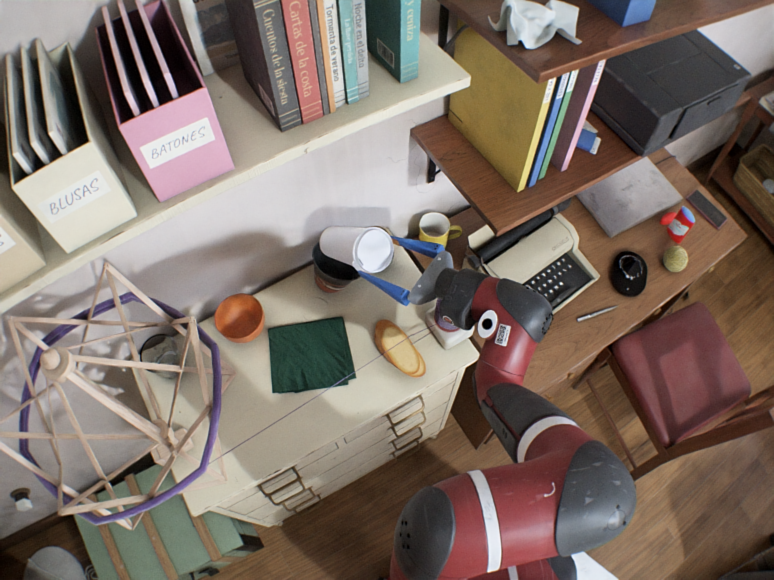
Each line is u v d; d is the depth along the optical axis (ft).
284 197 3.622
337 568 5.712
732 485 5.947
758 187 7.149
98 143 1.698
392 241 3.569
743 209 7.456
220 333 4.074
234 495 3.502
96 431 4.672
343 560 5.758
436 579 1.543
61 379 2.154
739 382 5.087
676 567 5.511
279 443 3.665
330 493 5.701
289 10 1.663
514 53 2.283
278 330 4.053
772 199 6.976
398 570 1.804
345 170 3.745
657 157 5.389
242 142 2.110
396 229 4.776
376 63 2.334
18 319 2.576
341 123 2.146
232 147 2.098
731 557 5.485
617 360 5.364
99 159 1.641
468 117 3.513
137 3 1.818
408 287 4.244
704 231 4.919
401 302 3.247
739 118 7.854
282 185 3.514
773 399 4.025
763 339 6.938
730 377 5.120
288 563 5.736
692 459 6.167
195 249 3.530
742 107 7.492
